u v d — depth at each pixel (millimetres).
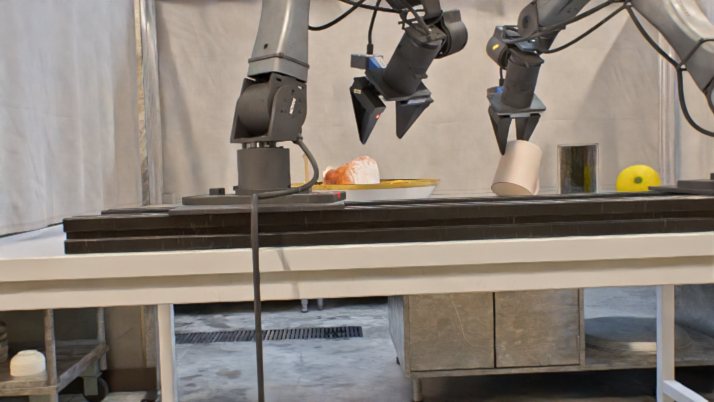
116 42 1533
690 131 1698
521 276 731
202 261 705
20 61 1026
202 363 2779
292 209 703
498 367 2148
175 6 1718
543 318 2143
